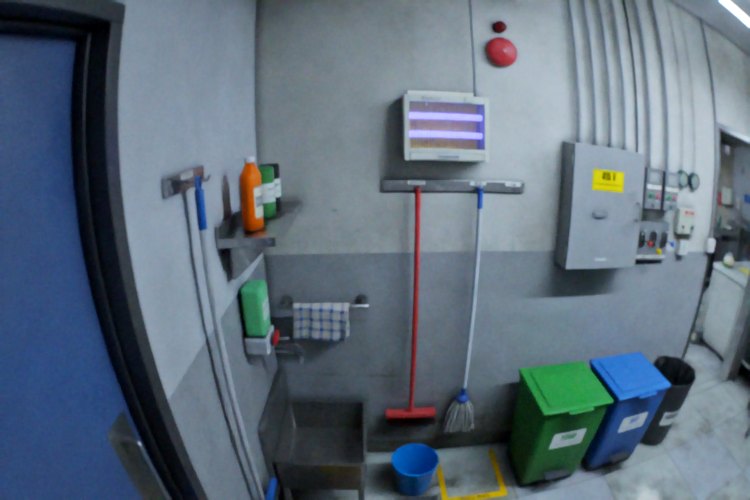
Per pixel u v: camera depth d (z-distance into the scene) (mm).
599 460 1865
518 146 1743
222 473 1141
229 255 1368
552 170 1777
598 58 1568
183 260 1011
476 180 1795
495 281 1962
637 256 1888
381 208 1845
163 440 831
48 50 432
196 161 1079
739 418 1809
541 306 2010
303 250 1908
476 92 1595
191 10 879
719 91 1530
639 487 1666
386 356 2096
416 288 1903
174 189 919
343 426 2195
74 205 620
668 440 1956
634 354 2029
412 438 2294
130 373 765
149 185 809
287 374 2135
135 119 711
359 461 1945
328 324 1926
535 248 1907
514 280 1961
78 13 407
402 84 1658
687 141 1678
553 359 2124
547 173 1782
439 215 1855
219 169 1280
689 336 2110
